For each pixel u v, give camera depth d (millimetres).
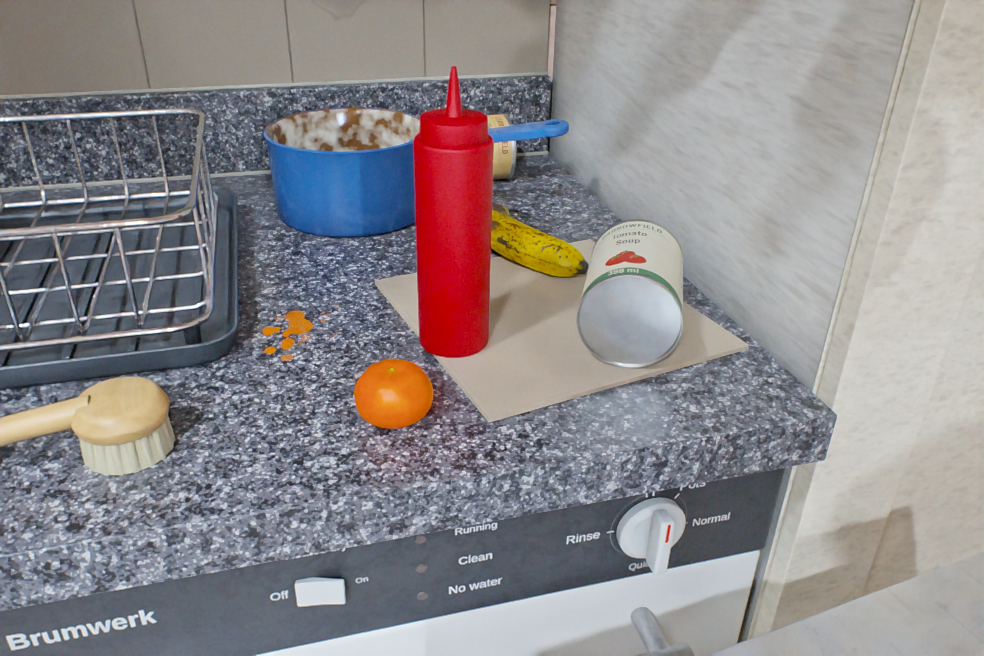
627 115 837
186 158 947
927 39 454
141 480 485
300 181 784
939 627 526
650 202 810
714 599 684
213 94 921
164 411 495
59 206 828
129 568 456
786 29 571
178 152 941
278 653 576
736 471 555
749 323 662
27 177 911
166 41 894
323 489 480
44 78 879
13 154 895
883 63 486
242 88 936
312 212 797
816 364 583
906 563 710
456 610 598
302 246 791
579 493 524
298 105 952
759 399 571
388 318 666
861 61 504
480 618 615
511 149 926
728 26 640
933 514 684
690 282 735
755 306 651
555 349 618
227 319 648
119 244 549
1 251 750
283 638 564
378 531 493
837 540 653
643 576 645
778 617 684
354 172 773
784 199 597
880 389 578
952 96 470
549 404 559
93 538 442
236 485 482
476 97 1005
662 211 787
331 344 628
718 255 696
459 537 562
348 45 947
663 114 762
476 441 524
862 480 624
